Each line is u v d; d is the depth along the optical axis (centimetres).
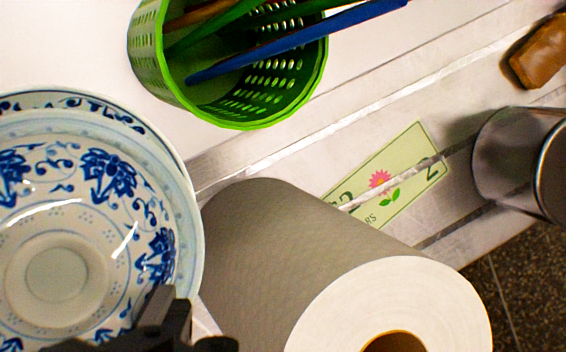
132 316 21.7
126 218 21.0
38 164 20.3
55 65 41.7
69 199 20.2
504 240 64.0
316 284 32.4
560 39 60.1
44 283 20.1
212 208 50.8
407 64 57.1
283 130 54.1
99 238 20.6
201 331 54.6
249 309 36.7
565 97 63.6
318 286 32.1
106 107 26.2
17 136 21.1
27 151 20.6
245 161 53.5
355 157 56.9
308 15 34.6
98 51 42.4
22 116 20.7
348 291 32.0
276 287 35.0
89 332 21.0
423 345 34.0
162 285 21.8
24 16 40.6
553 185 52.9
